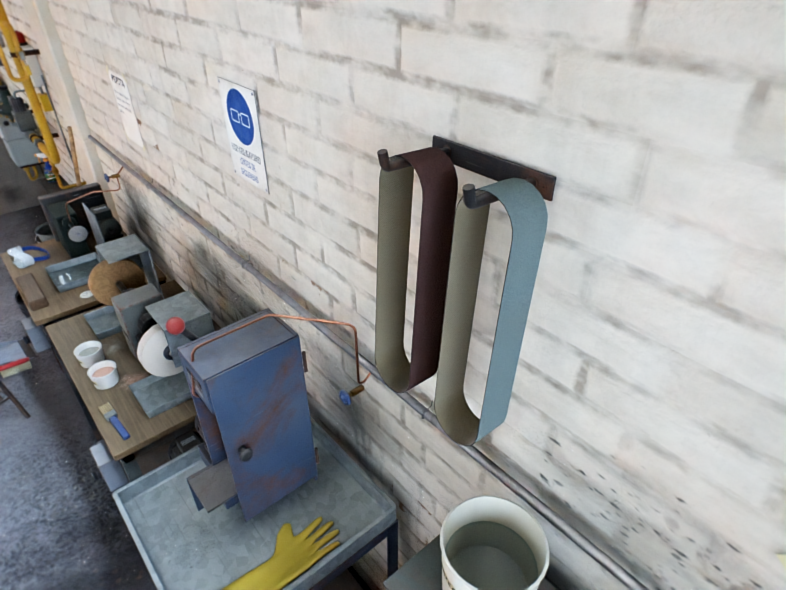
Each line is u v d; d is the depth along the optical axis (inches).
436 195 32.20
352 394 50.86
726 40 20.69
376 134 39.35
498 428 41.59
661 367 28.48
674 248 25.37
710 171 22.90
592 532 37.84
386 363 42.80
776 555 27.45
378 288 38.65
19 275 101.42
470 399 43.36
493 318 37.17
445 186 32.47
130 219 115.72
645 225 26.10
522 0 26.54
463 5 29.29
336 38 38.80
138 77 75.72
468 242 31.90
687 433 28.72
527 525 37.36
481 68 29.94
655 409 29.70
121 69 80.68
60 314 91.68
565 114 27.32
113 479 68.55
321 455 65.53
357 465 61.73
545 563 34.23
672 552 32.95
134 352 77.47
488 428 35.74
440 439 49.10
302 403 51.95
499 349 31.75
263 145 54.42
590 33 24.67
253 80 50.91
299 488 61.71
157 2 60.65
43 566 86.82
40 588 83.96
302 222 54.30
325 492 61.26
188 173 75.28
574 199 28.62
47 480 100.25
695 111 22.49
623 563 36.41
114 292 83.56
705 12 20.86
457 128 33.25
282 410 50.50
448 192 32.81
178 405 71.51
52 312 91.63
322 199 49.07
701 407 27.48
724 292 24.42
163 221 95.01
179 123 70.68
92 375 74.12
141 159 90.87
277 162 53.01
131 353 80.30
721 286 24.52
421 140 36.09
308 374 68.67
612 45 24.24
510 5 27.14
